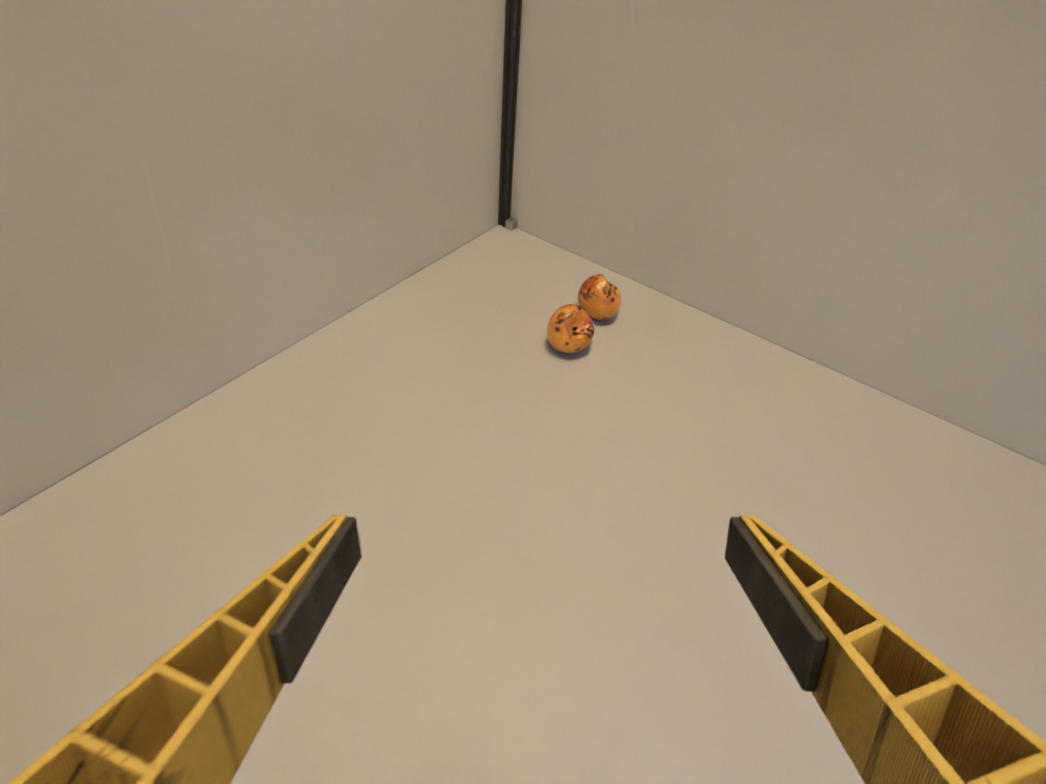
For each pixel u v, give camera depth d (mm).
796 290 756
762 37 604
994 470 674
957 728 60
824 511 611
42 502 551
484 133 863
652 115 736
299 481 591
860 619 73
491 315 830
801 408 730
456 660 471
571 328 741
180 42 461
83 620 473
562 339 733
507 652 479
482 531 563
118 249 503
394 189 760
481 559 540
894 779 56
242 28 495
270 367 715
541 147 885
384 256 815
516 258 954
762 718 455
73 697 431
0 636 459
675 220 810
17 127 403
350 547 98
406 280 881
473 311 834
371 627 486
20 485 540
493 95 833
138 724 62
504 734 434
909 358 714
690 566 551
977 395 688
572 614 507
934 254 625
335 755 416
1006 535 605
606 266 951
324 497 579
